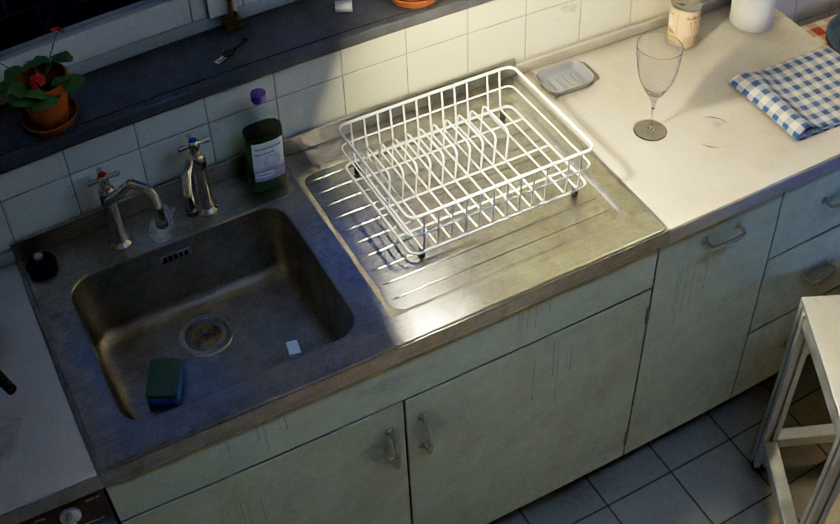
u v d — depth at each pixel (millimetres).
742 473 2892
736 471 2897
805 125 2409
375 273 2186
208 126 2277
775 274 2627
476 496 2587
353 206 2317
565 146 2420
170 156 2277
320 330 2299
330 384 2019
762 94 2497
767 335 2810
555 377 2420
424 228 2140
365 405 2151
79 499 1917
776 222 2482
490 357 2252
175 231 2274
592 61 2631
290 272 2392
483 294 2133
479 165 2393
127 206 2291
